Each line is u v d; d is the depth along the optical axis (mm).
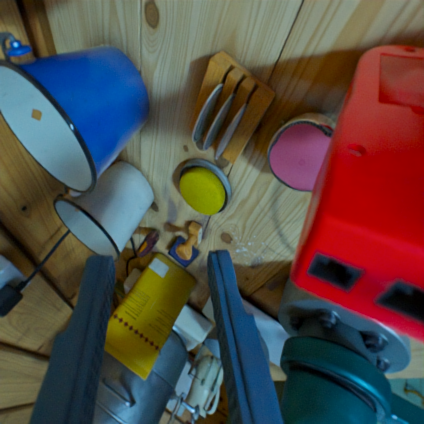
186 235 406
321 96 175
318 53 160
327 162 69
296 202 248
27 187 360
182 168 287
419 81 98
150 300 451
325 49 157
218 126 195
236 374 82
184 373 1205
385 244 51
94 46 248
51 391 72
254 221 298
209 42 190
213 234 363
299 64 169
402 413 252
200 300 576
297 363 253
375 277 58
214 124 175
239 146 210
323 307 261
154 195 375
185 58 208
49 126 253
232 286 107
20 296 382
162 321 439
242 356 86
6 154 306
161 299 458
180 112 247
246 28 171
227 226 333
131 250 590
